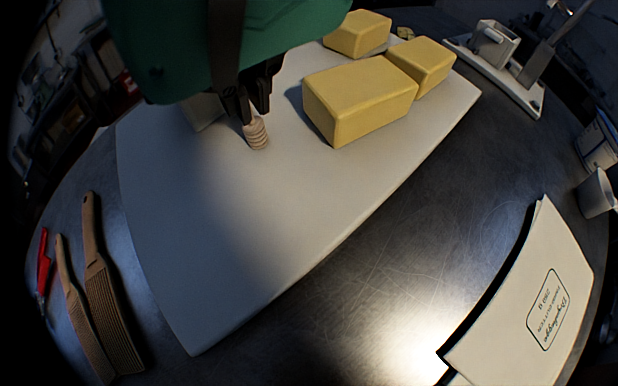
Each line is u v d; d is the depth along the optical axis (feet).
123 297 0.319
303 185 0.570
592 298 0.455
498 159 0.802
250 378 0.323
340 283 0.504
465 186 0.706
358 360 0.397
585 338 0.334
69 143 2.355
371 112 0.584
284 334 0.413
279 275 0.443
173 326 0.308
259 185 0.551
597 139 0.789
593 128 0.830
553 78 5.286
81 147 3.011
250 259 0.450
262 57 0.255
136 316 0.307
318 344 0.411
